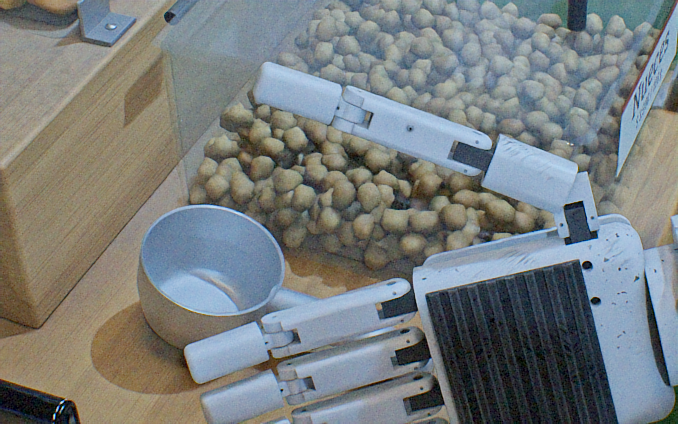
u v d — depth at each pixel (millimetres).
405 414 572
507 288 548
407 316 564
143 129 770
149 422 665
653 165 809
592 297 551
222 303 720
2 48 730
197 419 666
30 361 696
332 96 540
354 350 566
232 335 558
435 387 574
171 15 725
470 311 552
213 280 728
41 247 699
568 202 549
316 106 540
